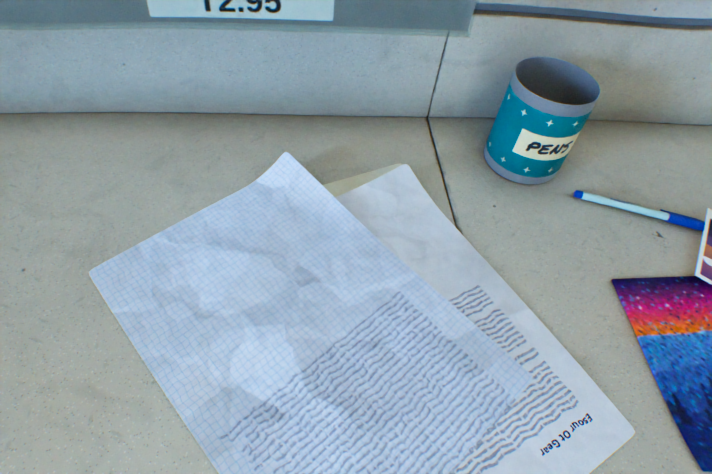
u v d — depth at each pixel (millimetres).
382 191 452
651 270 415
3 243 386
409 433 310
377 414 317
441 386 332
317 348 344
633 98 534
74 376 319
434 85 506
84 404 307
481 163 493
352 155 488
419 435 310
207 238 403
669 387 340
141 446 294
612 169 502
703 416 327
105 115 503
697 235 448
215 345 341
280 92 500
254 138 495
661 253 429
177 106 506
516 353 354
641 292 395
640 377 347
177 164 461
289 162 450
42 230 398
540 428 318
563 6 443
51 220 406
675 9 449
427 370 339
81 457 286
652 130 555
